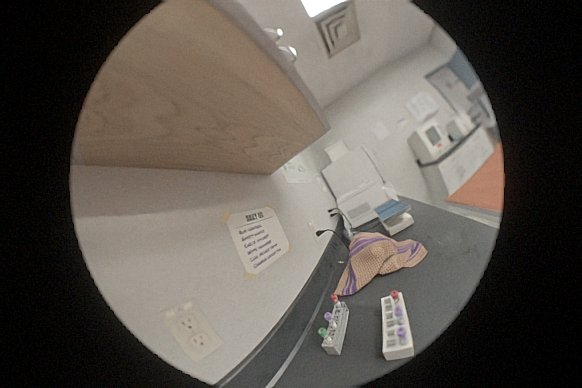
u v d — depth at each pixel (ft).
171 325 0.222
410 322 0.274
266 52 0.414
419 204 1.635
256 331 0.503
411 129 4.204
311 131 1.218
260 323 0.567
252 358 0.300
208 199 0.891
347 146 6.055
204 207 0.828
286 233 1.420
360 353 0.268
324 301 1.005
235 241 0.881
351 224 2.853
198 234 0.686
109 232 0.229
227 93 0.504
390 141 4.865
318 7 1.565
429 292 0.359
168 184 0.664
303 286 1.074
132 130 0.319
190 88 0.376
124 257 0.249
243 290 0.677
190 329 0.271
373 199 2.594
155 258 0.391
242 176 1.359
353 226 2.823
